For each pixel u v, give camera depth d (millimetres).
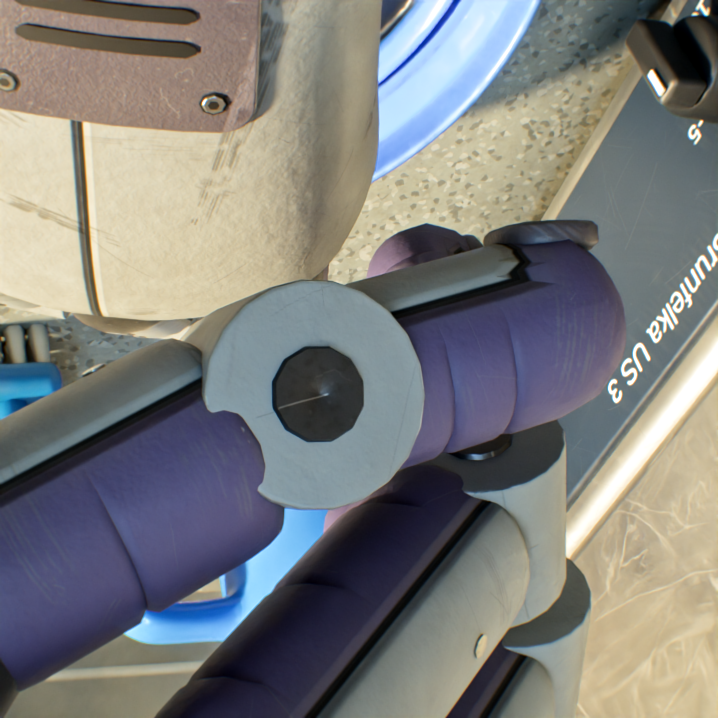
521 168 464
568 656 152
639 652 408
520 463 135
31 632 106
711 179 377
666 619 397
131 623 113
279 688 112
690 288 384
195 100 168
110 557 107
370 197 455
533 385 123
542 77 434
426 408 119
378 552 124
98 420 110
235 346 112
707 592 381
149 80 165
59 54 163
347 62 173
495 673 145
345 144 184
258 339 113
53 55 163
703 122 381
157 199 182
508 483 132
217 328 114
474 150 451
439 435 121
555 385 124
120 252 191
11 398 442
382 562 123
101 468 108
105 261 193
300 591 121
